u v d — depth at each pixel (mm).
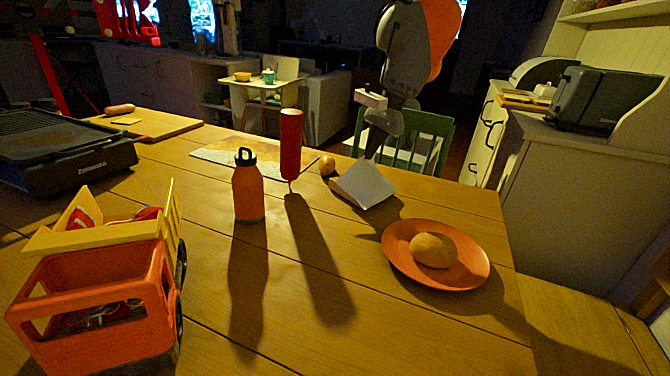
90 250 328
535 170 933
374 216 688
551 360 708
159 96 2673
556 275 1057
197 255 532
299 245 577
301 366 373
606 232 932
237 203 601
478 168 1621
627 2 1116
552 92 1444
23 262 486
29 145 664
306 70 2686
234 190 589
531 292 898
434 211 728
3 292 434
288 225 632
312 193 760
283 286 484
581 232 961
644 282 886
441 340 420
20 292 273
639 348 756
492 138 1448
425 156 1288
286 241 585
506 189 995
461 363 393
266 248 562
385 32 585
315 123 2750
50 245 298
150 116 1150
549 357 715
